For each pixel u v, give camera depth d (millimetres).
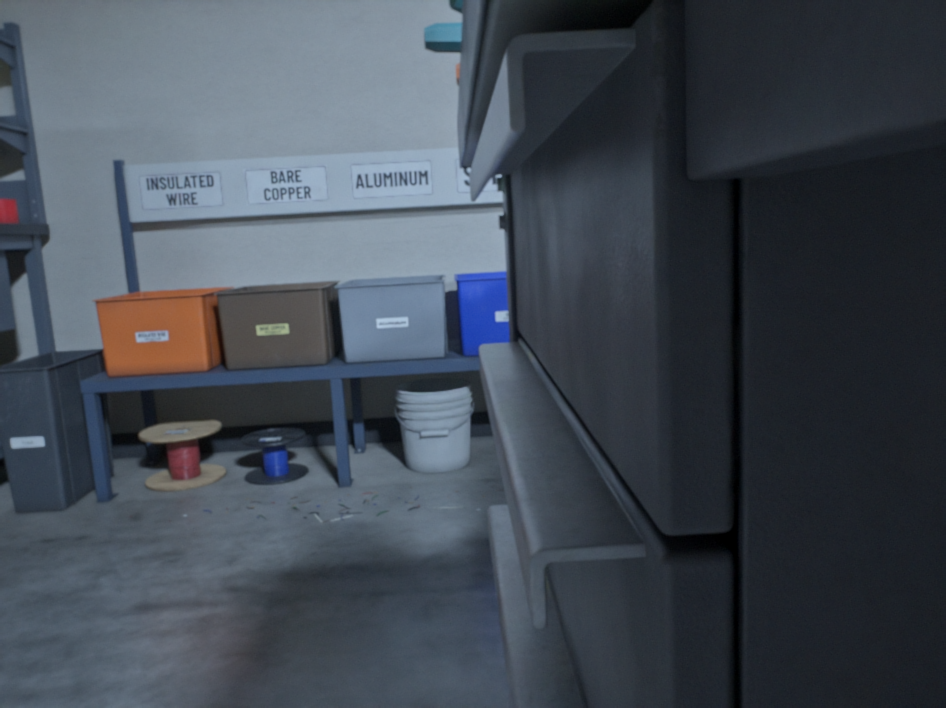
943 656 182
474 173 425
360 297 2377
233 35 2708
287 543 2010
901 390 171
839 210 165
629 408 202
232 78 2731
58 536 2152
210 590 1759
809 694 182
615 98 197
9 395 2295
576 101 245
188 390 2904
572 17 194
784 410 171
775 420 172
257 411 2924
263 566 1874
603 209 221
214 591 1752
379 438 2950
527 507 222
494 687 1322
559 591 389
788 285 167
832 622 180
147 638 1556
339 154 2707
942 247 166
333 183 2722
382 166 2717
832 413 172
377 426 2942
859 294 168
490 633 1501
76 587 1814
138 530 2164
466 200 2744
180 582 1810
